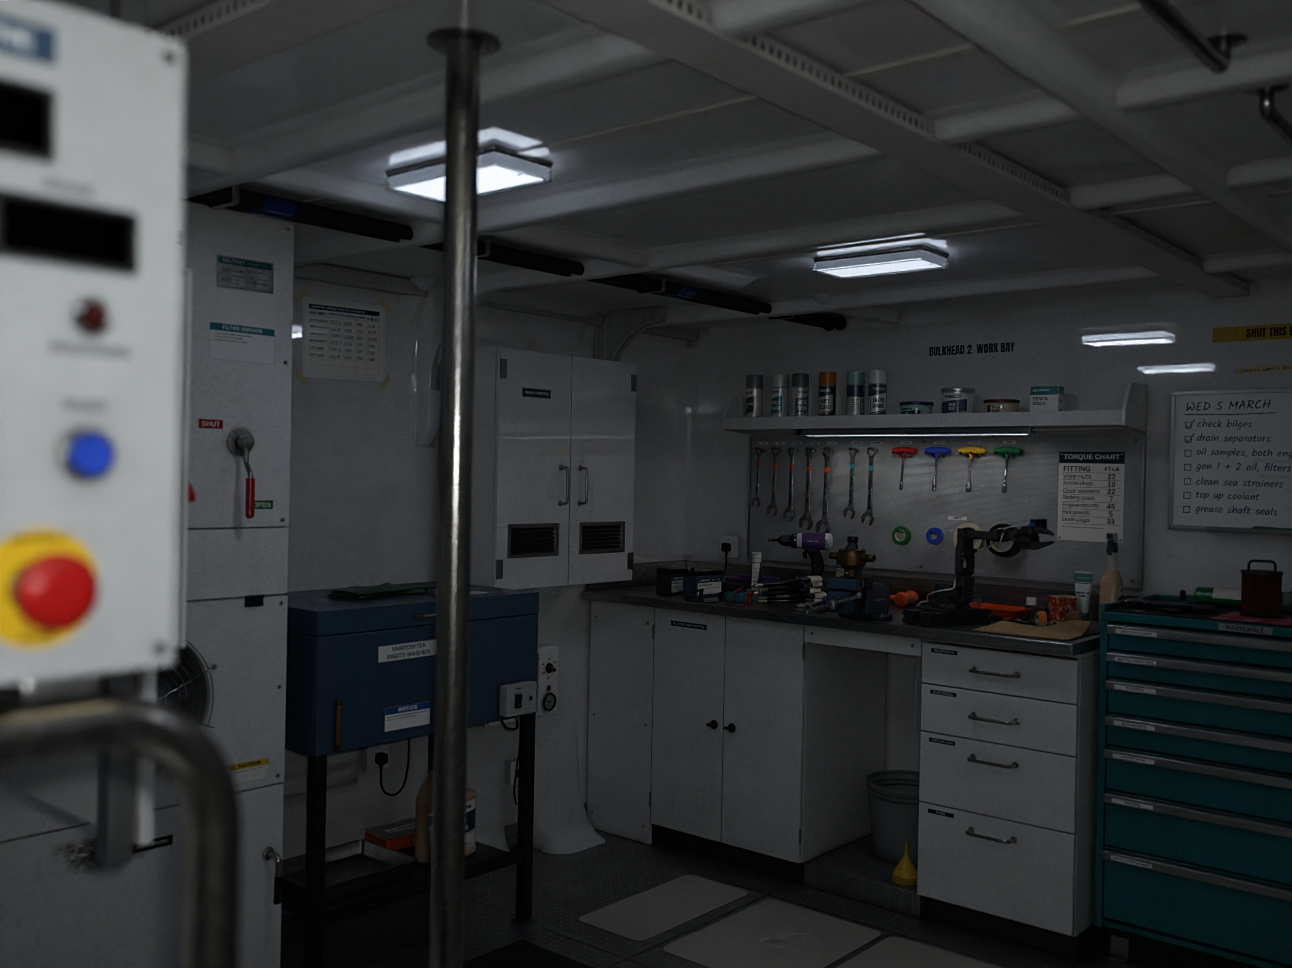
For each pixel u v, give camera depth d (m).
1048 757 3.340
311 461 3.551
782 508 4.592
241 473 2.829
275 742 2.914
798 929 3.512
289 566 3.501
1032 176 2.305
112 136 0.641
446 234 1.661
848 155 2.112
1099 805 3.359
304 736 2.984
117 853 1.365
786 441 4.583
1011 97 1.865
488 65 1.764
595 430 4.075
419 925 3.489
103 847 1.363
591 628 4.487
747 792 4.012
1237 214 2.462
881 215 2.722
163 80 0.662
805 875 3.895
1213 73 1.708
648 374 4.730
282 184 2.369
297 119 2.060
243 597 2.859
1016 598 3.981
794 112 1.847
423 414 3.822
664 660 4.253
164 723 0.670
